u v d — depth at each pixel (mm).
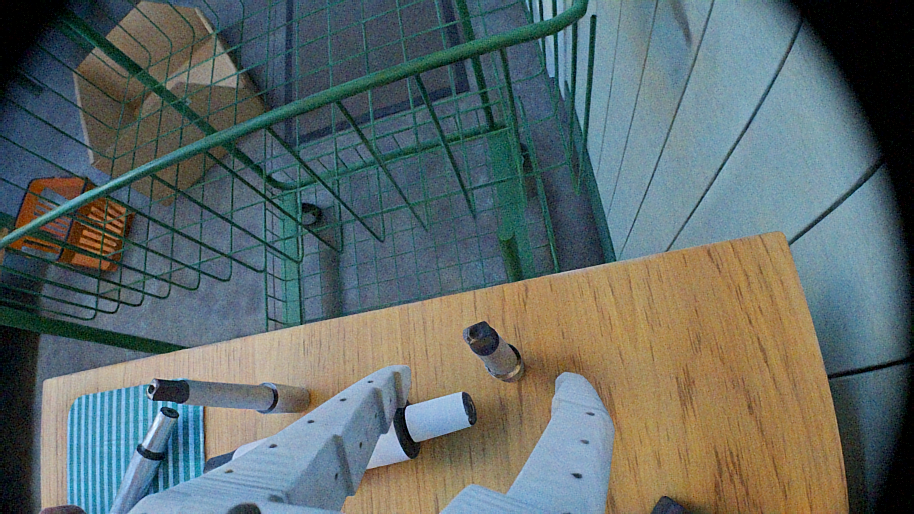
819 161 217
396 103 1217
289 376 245
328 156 1253
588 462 72
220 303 1258
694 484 177
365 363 233
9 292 1651
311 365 242
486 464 204
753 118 283
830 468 160
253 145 1355
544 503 63
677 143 430
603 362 198
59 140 1772
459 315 223
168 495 64
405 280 1099
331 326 244
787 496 164
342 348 239
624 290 202
